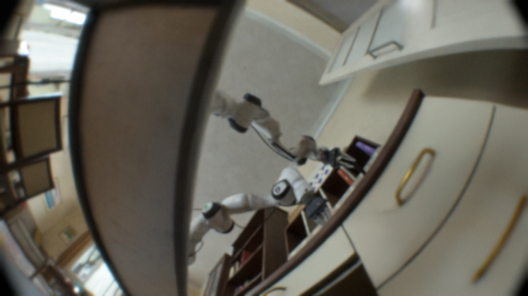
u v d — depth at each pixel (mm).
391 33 544
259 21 1926
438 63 653
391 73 1213
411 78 922
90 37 169
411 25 380
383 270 209
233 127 806
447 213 152
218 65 198
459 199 144
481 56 284
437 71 660
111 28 171
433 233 161
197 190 2696
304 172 2118
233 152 2490
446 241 131
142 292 424
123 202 274
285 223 1633
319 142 2161
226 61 2111
